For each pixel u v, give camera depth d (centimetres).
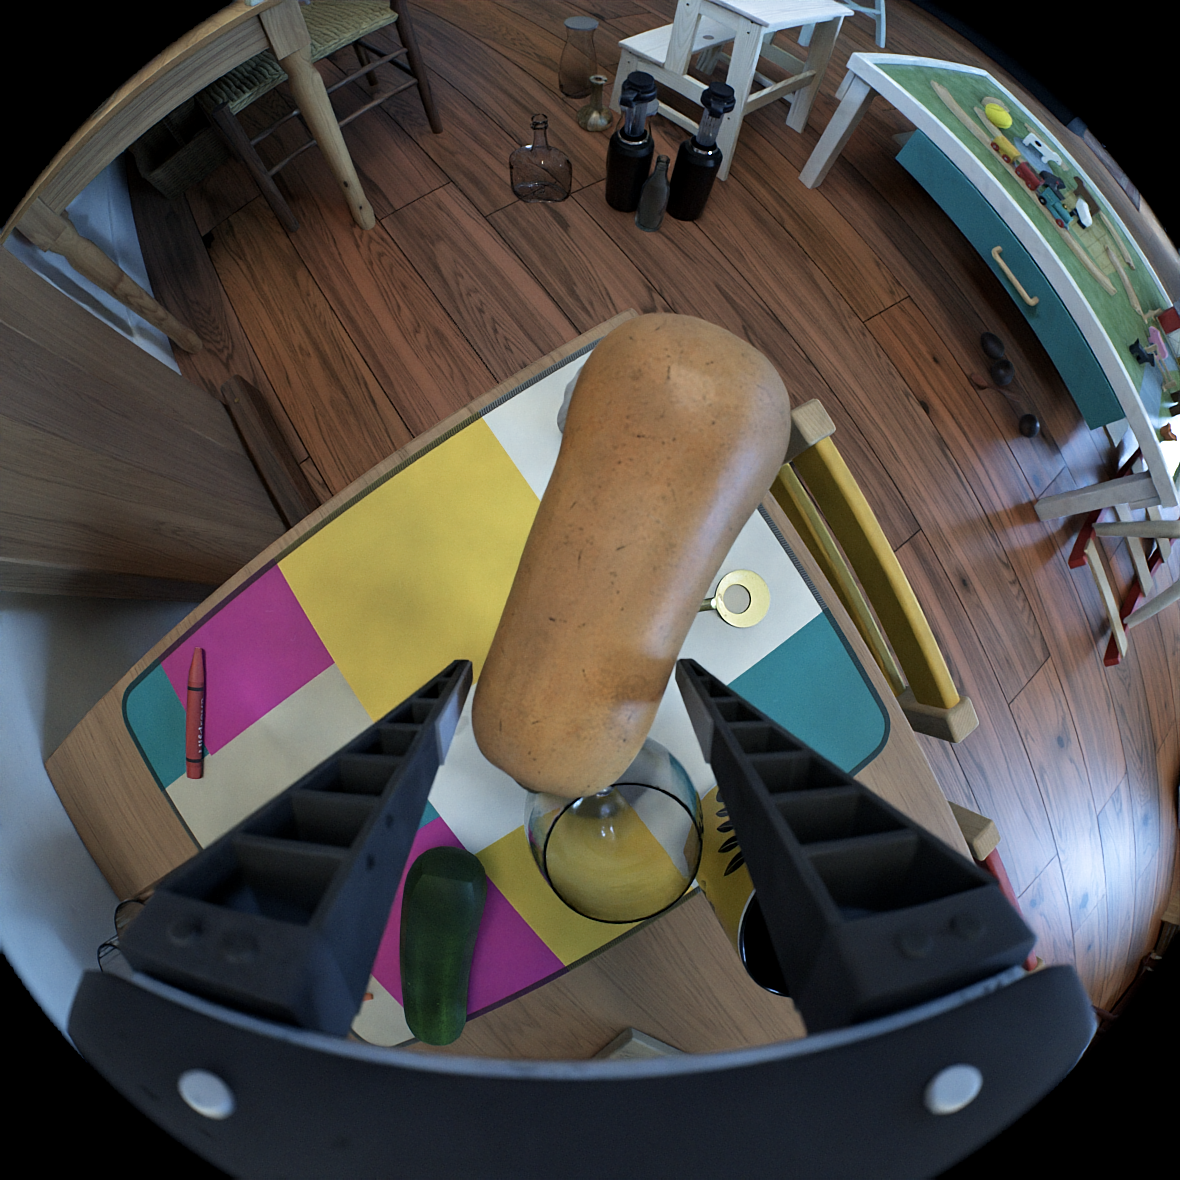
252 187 103.0
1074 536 109.2
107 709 30.1
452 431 31.9
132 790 29.9
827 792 8.5
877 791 32.5
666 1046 30.3
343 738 30.8
